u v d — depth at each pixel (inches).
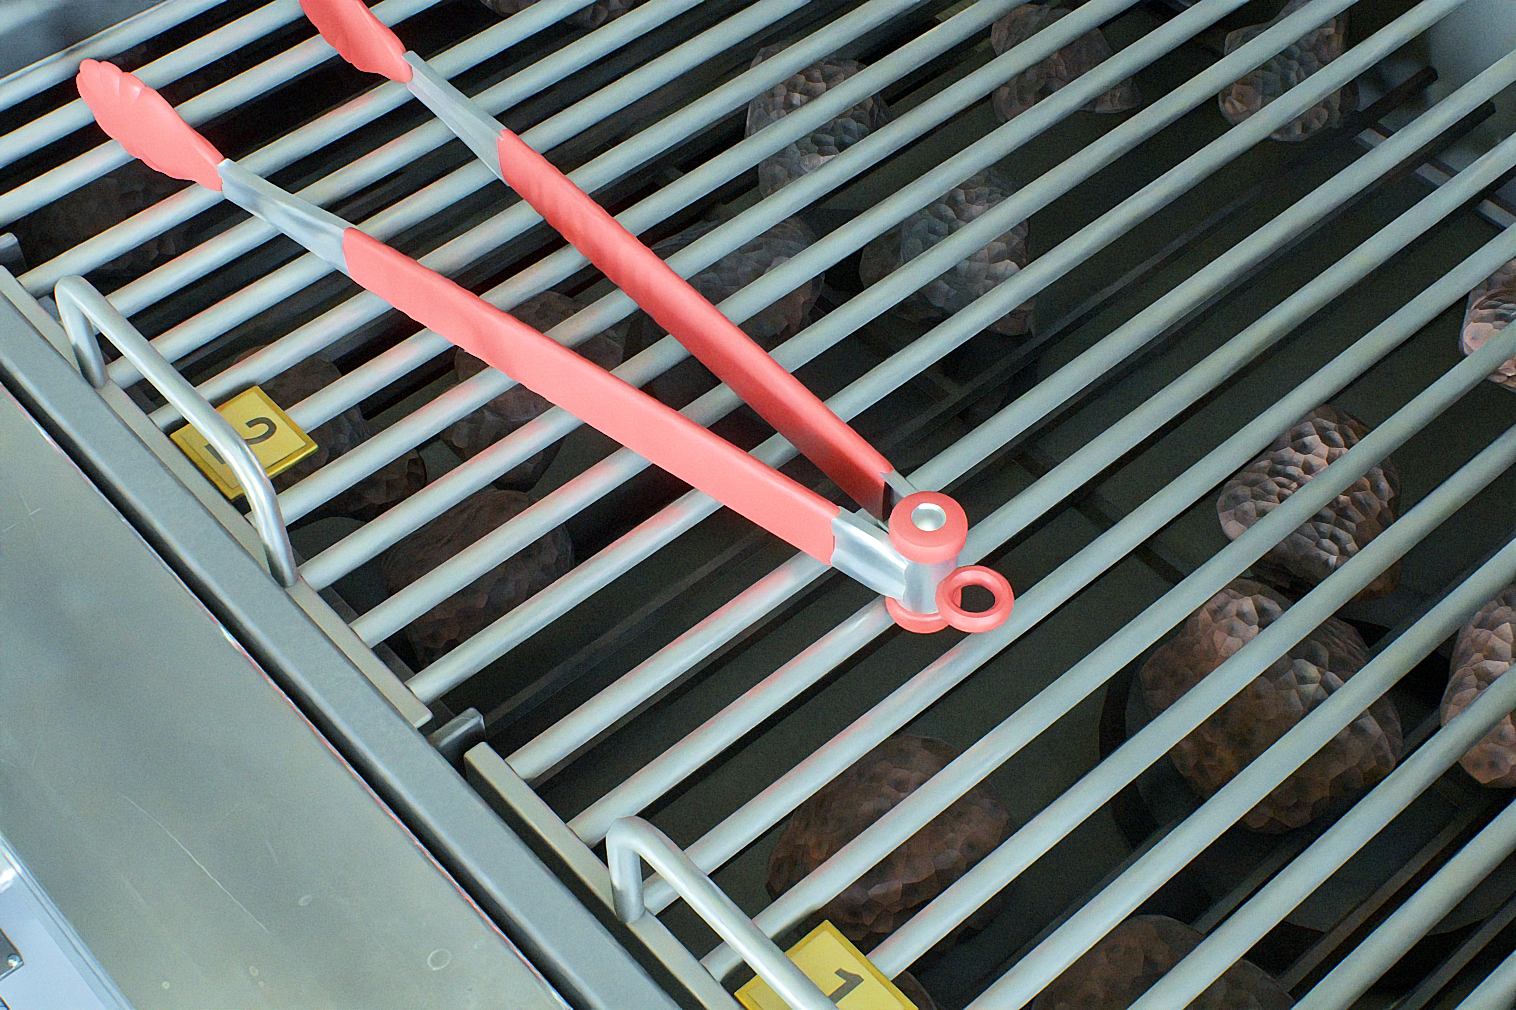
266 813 16.79
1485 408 26.06
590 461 25.72
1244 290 25.12
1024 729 17.97
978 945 21.61
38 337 20.13
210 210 28.58
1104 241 21.75
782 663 23.83
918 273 21.39
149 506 18.81
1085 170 22.38
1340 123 27.30
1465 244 27.84
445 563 19.17
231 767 17.06
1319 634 20.13
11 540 18.54
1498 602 20.50
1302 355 26.65
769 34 28.07
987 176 24.65
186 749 17.17
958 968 21.46
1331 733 17.98
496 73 27.65
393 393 24.30
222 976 15.91
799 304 23.53
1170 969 17.90
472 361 22.24
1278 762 17.72
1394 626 23.05
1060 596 18.90
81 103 23.17
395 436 20.11
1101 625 24.09
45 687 17.57
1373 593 20.98
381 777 17.11
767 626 22.09
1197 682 20.38
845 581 24.53
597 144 26.94
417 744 17.22
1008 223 21.93
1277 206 28.34
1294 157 28.94
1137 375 26.48
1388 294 27.29
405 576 21.16
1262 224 28.13
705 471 18.98
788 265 21.45
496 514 21.22
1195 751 20.26
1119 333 20.80
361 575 24.68
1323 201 21.96
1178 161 28.92
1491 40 26.54
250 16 24.06
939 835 18.85
